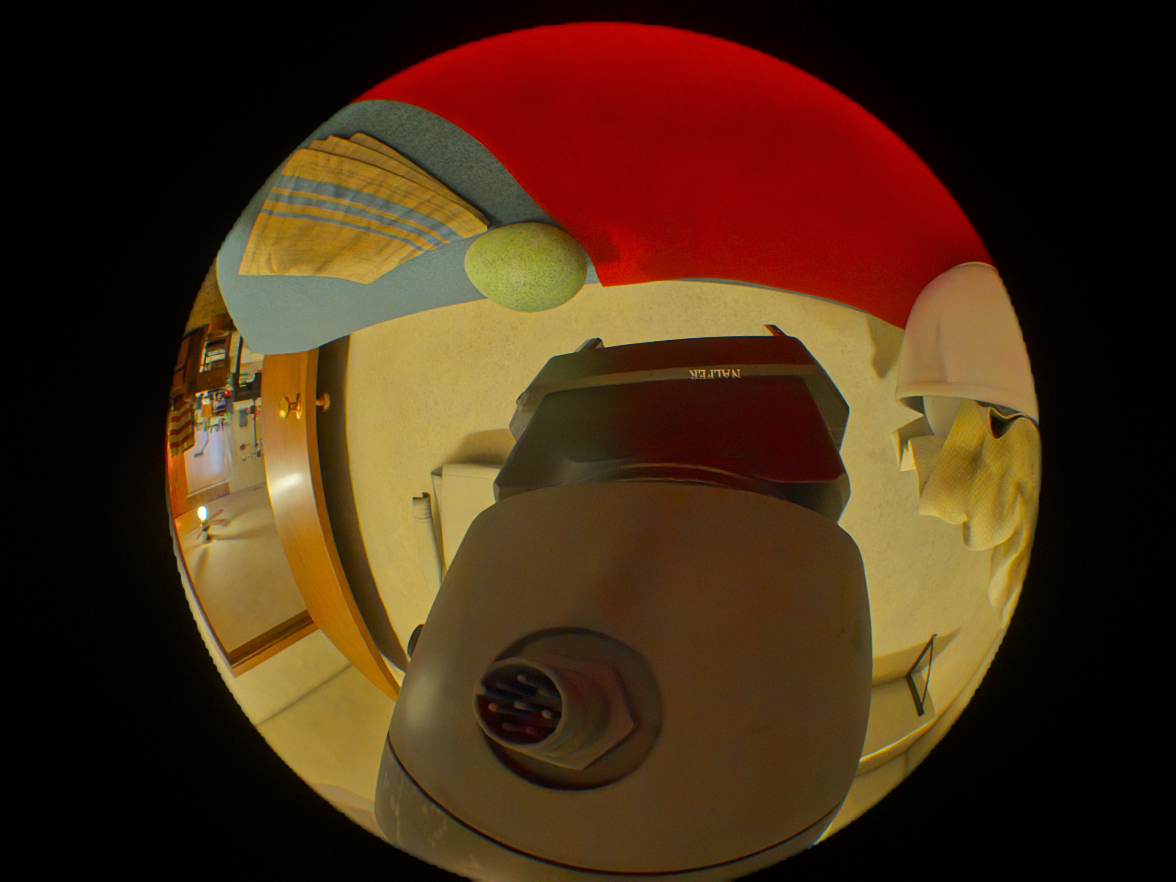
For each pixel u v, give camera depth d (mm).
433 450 464
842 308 246
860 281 132
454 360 420
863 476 274
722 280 221
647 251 185
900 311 139
